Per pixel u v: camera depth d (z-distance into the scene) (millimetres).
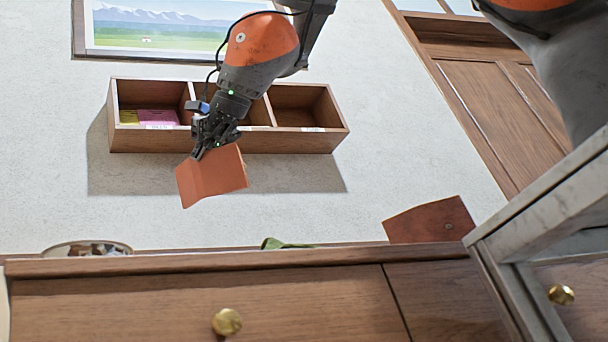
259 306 652
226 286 662
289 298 667
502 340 679
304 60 1119
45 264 626
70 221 1214
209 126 1095
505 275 609
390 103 1705
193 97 1388
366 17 2022
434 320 682
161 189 1320
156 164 1369
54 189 1263
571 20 711
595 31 603
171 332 611
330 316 660
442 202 883
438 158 1575
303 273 694
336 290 686
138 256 656
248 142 1395
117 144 1331
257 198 1355
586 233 651
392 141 1588
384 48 1906
